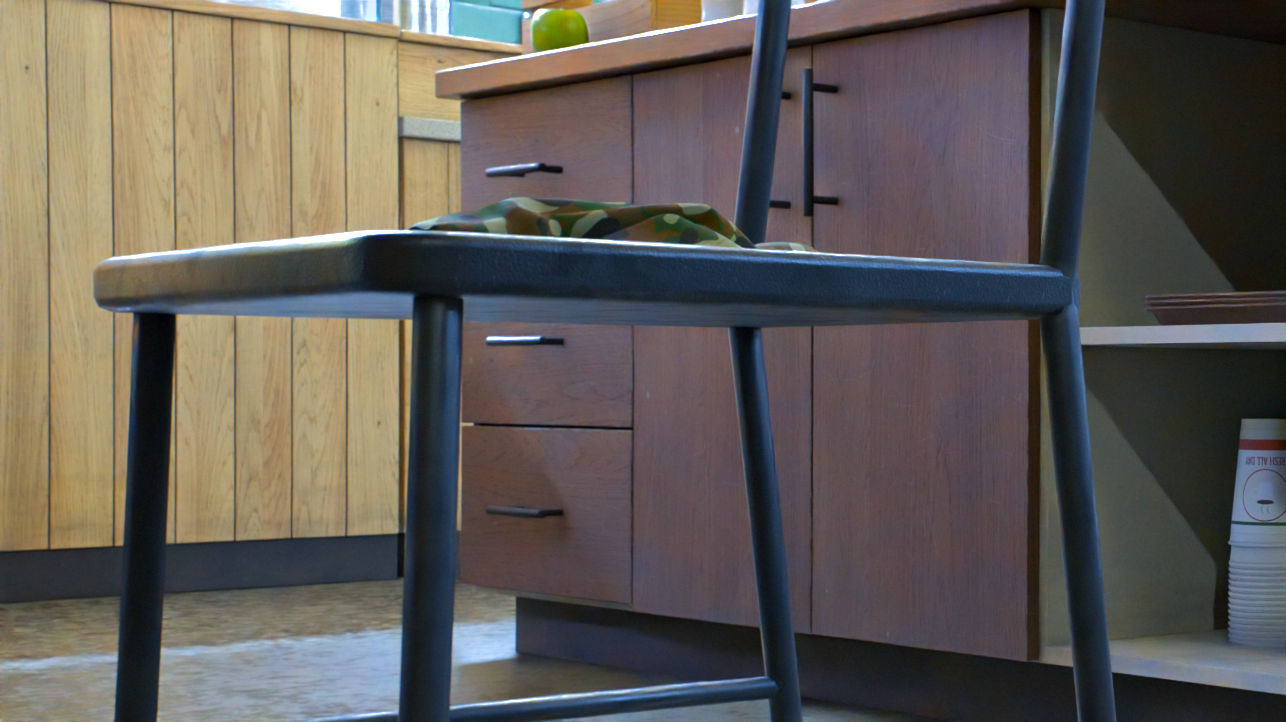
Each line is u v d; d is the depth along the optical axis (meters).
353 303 1.178
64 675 3.126
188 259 1.230
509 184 3.220
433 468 1.080
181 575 4.359
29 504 4.176
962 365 2.529
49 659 3.309
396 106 4.627
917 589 2.586
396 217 4.628
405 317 1.417
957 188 2.534
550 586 3.147
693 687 1.583
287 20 4.468
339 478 4.553
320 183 4.523
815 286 1.214
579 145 3.090
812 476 2.730
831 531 2.700
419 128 4.660
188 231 4.356
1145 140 2.554
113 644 3.493
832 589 2.699
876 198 2.637
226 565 4.414
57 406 4.205
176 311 1.333
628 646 3.159
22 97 4.165
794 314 1.309
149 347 1.358
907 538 2.599
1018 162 2.462
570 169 3.107
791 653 1.625
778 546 1.617
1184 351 2.600
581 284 1.119
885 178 2.625
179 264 1.237
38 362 4.183
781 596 1.619
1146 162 2.556
